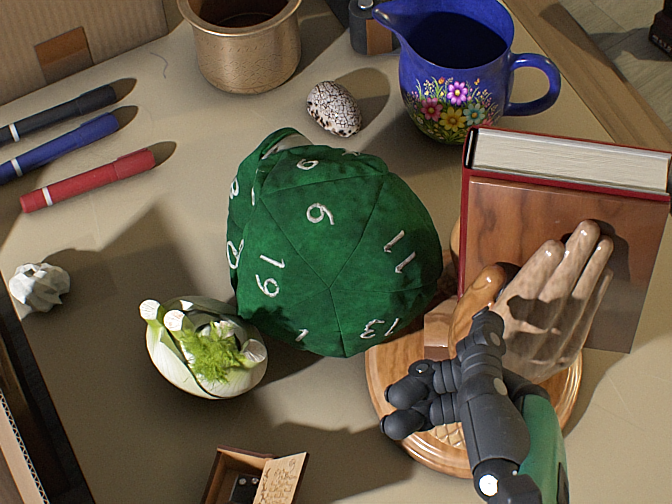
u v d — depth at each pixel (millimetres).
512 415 781
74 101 1220
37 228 1161
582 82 2143
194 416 1048
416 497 1000
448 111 1122
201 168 1190
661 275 1102
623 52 2220
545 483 752
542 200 844
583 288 873
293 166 979
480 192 850
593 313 902
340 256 956
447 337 1007
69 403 1060
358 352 1014
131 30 1256
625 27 2253
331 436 1033
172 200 1171
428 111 1132
